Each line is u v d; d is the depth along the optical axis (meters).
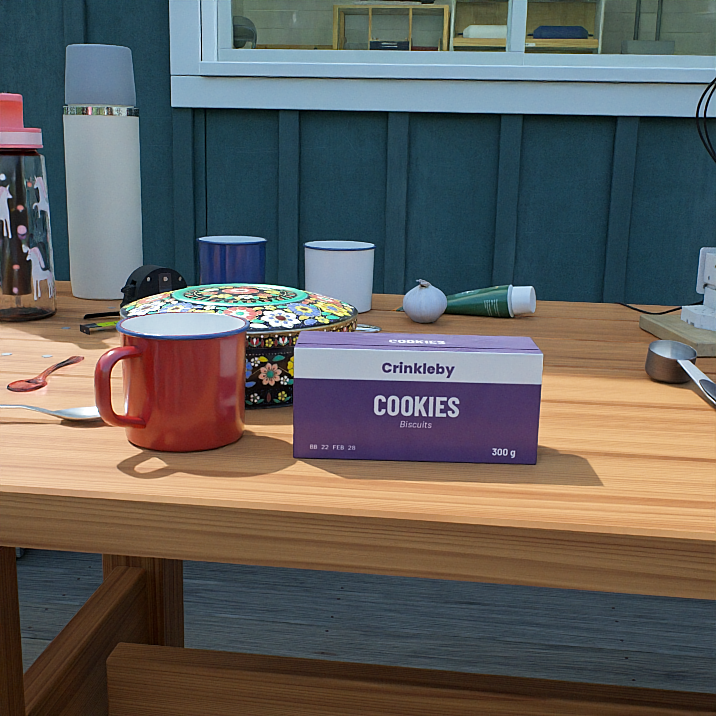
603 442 0.681
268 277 2.283
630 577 0.533
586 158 2.133
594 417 0.743
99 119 1.166
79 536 0.571
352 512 0.547
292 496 0.565
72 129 1.176
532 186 2.161
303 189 2.226
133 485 0.576
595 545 0.532
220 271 1.181
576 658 1.855
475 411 0.622
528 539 0.536
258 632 1.926
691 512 0.554
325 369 0.618
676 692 0.986
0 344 0.952
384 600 2.073
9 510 0.573
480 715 0.983
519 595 2.111
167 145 2.243
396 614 2.013
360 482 0.590
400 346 0.624
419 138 2.169
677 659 1.860
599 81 2.059
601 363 0.929
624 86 2.059
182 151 2.223
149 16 2.184
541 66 2.057
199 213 2.270
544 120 2.126
